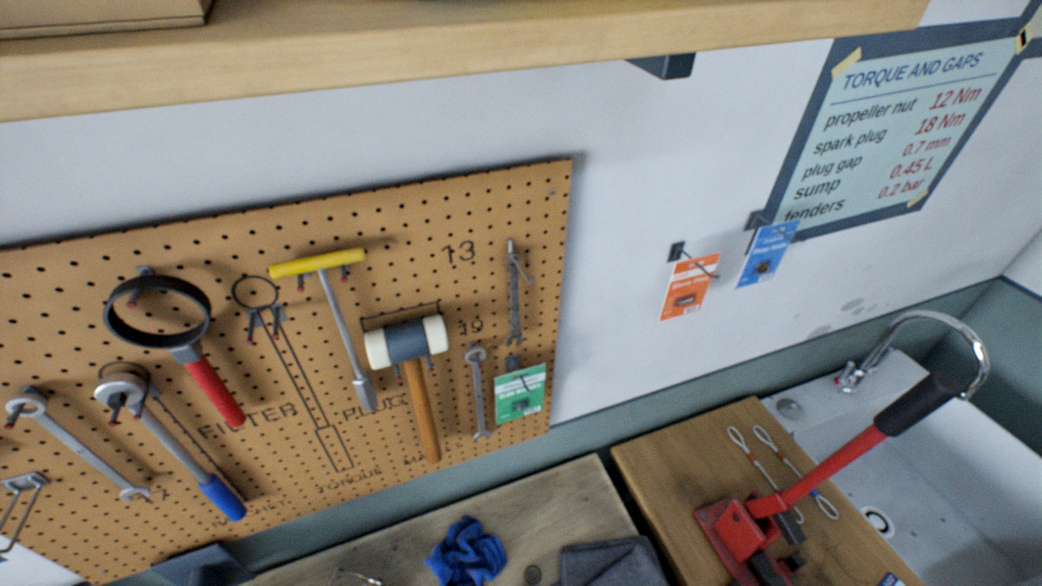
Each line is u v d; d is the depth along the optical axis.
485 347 0.707
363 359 0.631
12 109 0.164
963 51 0.704
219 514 0.732
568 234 0.652
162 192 0.433
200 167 0.431
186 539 0.742
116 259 0.434
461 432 0.832
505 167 0.547
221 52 0.175
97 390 0.483
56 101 0.167
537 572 0.908
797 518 0.998
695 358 1.023
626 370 0.948
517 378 0.720
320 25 0.196
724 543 0.941
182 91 0.178
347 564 0.923
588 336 0.825
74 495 0.599
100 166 0.403
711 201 0.715
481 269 0.604
